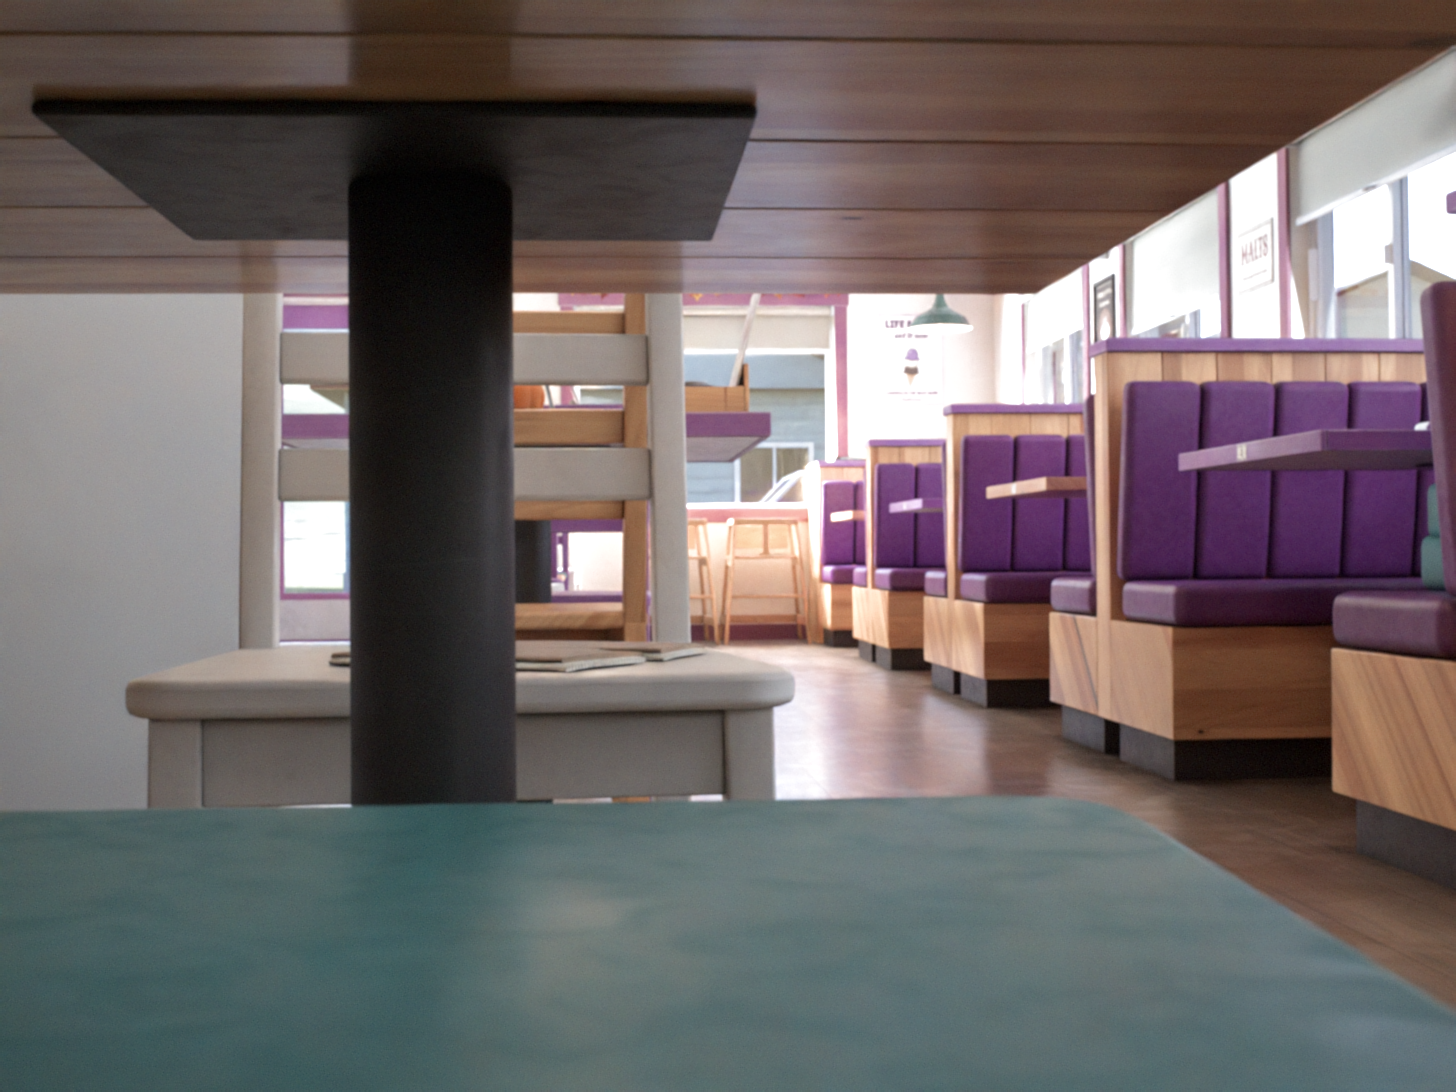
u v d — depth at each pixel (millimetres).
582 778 1148
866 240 1015
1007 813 513
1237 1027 280
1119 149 788
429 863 437
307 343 1523
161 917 372
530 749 1143
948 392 11124
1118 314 8425
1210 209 7261
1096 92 689
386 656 795
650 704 1130
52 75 650
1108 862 430
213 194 839
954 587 6551
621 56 635
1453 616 2759
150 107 686
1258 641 4075
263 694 1096
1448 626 2761
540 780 1144
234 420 2154
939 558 8471
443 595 794
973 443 6397
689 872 422
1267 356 4593
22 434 2045
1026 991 305
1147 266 8096
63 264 1069
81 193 862
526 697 1119
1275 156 6495
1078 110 718
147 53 623
